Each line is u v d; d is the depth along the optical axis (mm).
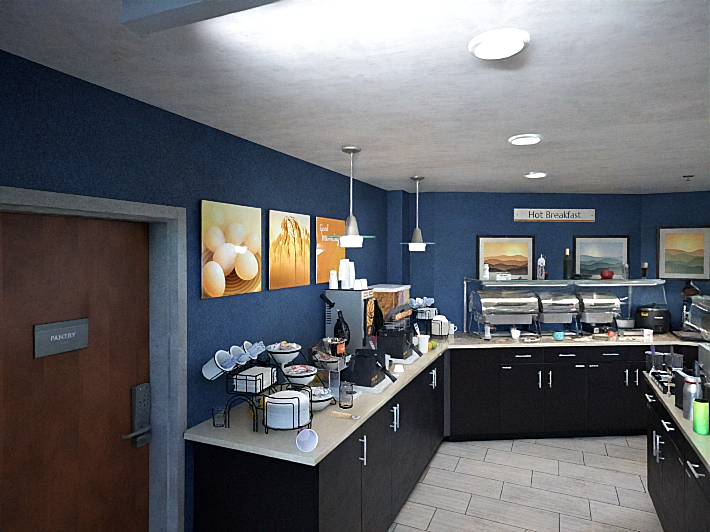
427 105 2033
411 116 2197
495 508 3276
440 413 4098
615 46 1469
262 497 2131
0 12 1278
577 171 3723
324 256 3491
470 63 1585
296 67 1618
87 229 1936
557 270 5104
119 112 1896
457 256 4975
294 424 2171
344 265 3414
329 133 2511
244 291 2604
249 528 2163
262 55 1522
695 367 2405
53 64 1618
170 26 1081
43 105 1625
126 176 1926
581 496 3451
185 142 2224
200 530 2281
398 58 1542
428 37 1394
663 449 2843
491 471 3817
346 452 2274
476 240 4991
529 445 4330
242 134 2539
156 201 2067
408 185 4475
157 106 2062
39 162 1612
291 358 2546
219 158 2445
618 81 1767
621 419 4478
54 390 1821
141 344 2187
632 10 1255
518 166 3492
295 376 2457
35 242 1750
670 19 1307
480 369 4313
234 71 1657
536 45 1453
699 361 3203
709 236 4951
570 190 4873
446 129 2431
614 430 4570
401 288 4191
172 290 2181
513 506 3304
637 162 3365
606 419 4461
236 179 2574
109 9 1248
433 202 4940
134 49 1488
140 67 1631
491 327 4739
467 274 4991
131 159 1948
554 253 5097
